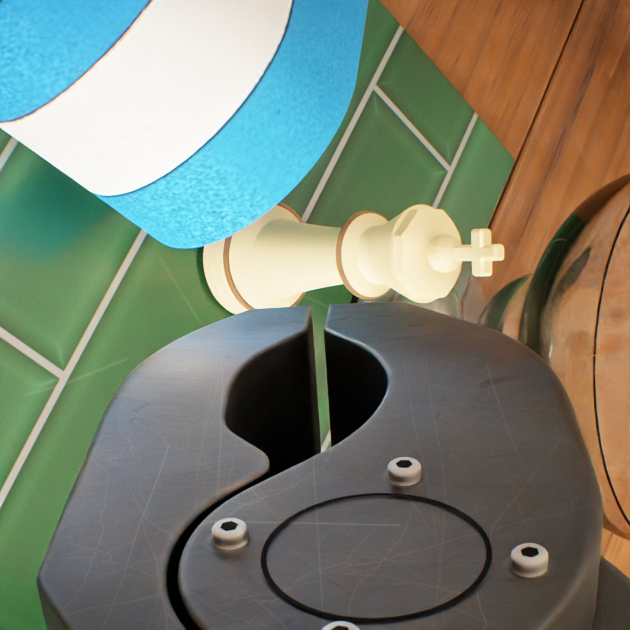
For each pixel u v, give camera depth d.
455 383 0.159
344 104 0.272
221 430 0.153
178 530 0.132
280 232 0.332
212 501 0.138
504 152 0.430
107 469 0.146
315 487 0.138
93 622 0.118
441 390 0.157
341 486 0.137
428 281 0.296
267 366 0.182
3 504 0.310
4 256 0.303
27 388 0.311
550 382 0.157
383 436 0.147
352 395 0.187
